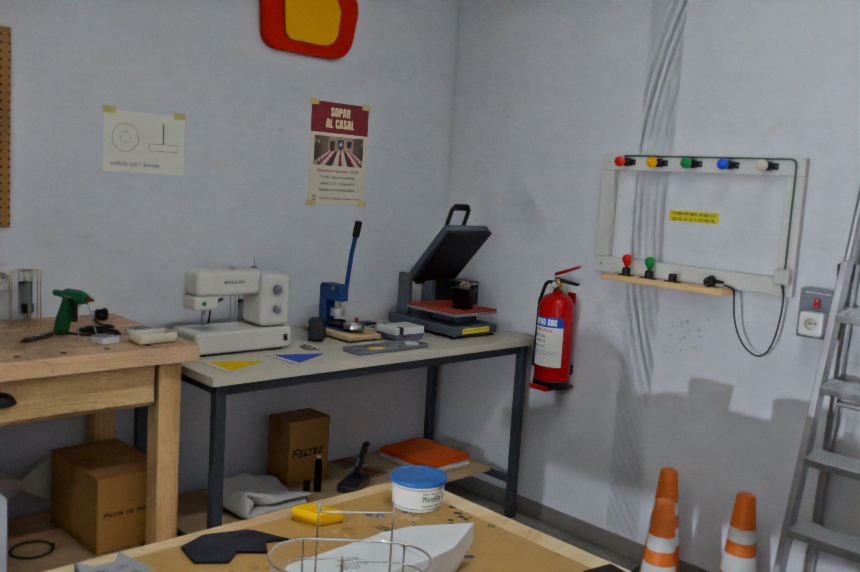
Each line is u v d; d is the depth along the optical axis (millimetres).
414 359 3131
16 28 2662
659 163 3141
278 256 3436
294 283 3506
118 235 2971
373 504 1695
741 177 2976
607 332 3406
